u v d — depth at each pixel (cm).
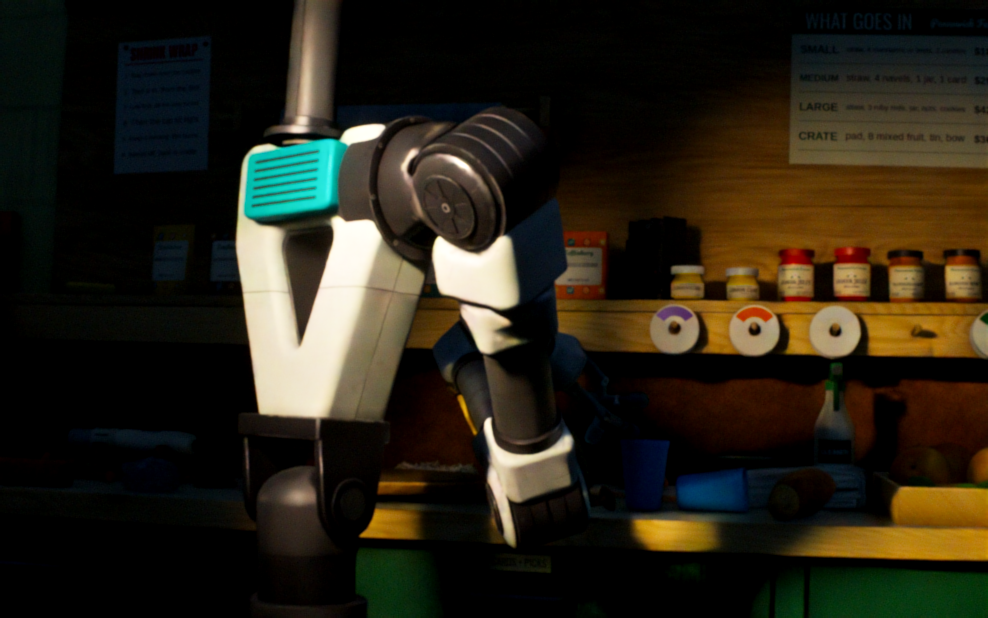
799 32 248.8
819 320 219.5
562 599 177.5
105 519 188.5
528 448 132.5
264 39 269.0
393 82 263.1
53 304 251.0
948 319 219.8
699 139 250.9
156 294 251.9
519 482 134.0
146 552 191.2
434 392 257.3
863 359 242.6
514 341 124.0
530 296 120.3
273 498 124.9
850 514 188.3
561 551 180.0
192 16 272.5
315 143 125.5
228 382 265.4
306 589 123.7
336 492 123.1
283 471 128.0
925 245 241.6
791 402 244.5
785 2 249.7
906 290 226.3
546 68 257.5
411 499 199.5
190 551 190.0
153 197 271.0
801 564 173.7
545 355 128.7
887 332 221.6
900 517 171.7
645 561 177.8
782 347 224.7
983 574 169.4
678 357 249.0
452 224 116.7
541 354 127.8
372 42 264.5
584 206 254.1
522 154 116.1
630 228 245.7
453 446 255.8
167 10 273.7
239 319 243.3
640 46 254.3
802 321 224.4
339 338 123.4
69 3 276.2
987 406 237.8
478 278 119.5
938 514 170.8
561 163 255.5
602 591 178.5
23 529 195.2
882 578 171.8
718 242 248.8
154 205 270.9
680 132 251.7
